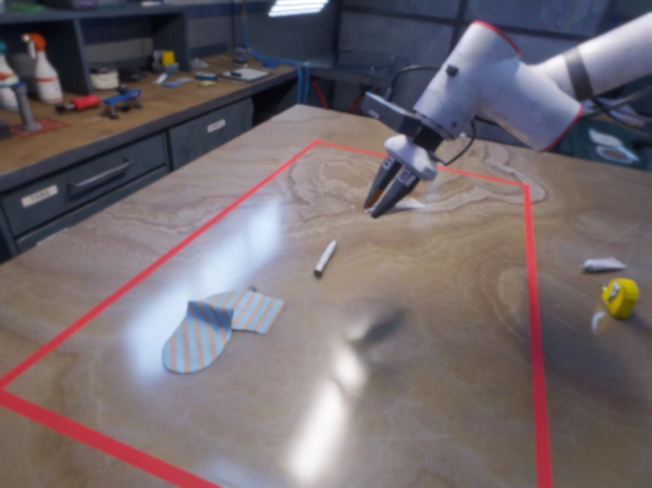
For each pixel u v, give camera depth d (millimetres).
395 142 649
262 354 596
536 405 565
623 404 580
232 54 2590
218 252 794
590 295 786
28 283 676
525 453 505
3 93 1355
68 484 430
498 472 482
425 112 586
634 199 1192
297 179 1101
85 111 1455
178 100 1666
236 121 1955
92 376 541
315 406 533
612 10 3397
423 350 631
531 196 1145
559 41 3641
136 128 1382
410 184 604
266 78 2127
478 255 868
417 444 502
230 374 563
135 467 450
